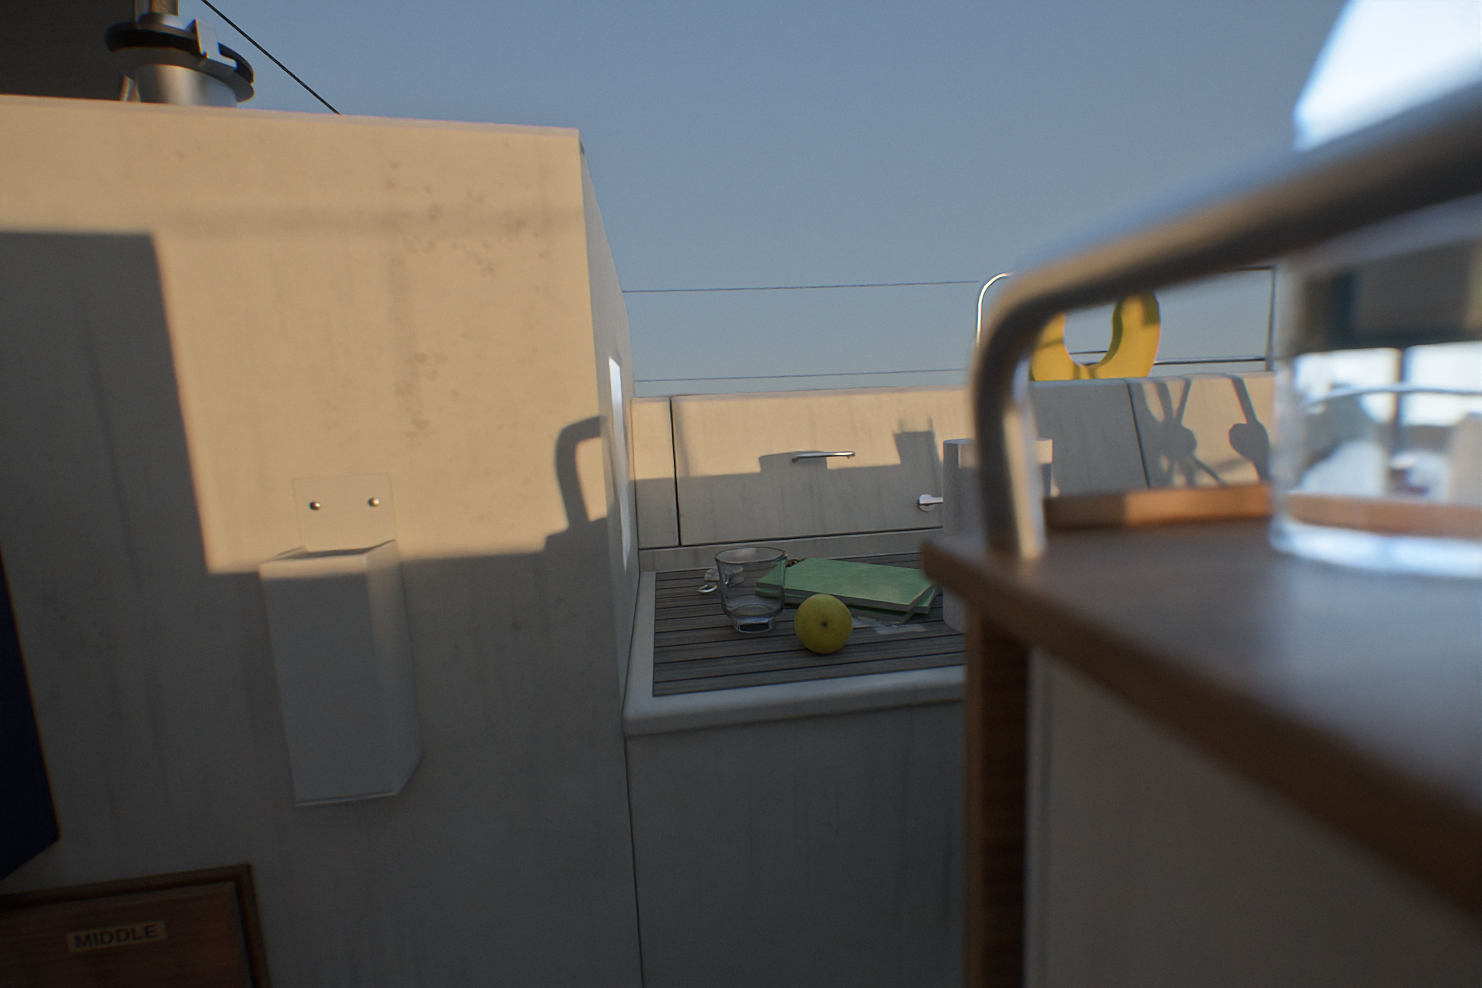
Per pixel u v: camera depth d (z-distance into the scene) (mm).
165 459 530
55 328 507
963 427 1251
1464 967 106
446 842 606
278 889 590
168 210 507
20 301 502
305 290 528
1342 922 126
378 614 516
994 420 210
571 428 572
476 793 604
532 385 563
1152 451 1290
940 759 667
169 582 543
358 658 510
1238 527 240
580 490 580
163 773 562
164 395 524
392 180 527
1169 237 123
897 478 1215
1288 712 105
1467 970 106
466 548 573
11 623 525
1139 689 136
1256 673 119
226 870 571
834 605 699
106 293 509
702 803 637
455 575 575
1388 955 118
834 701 629
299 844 587
